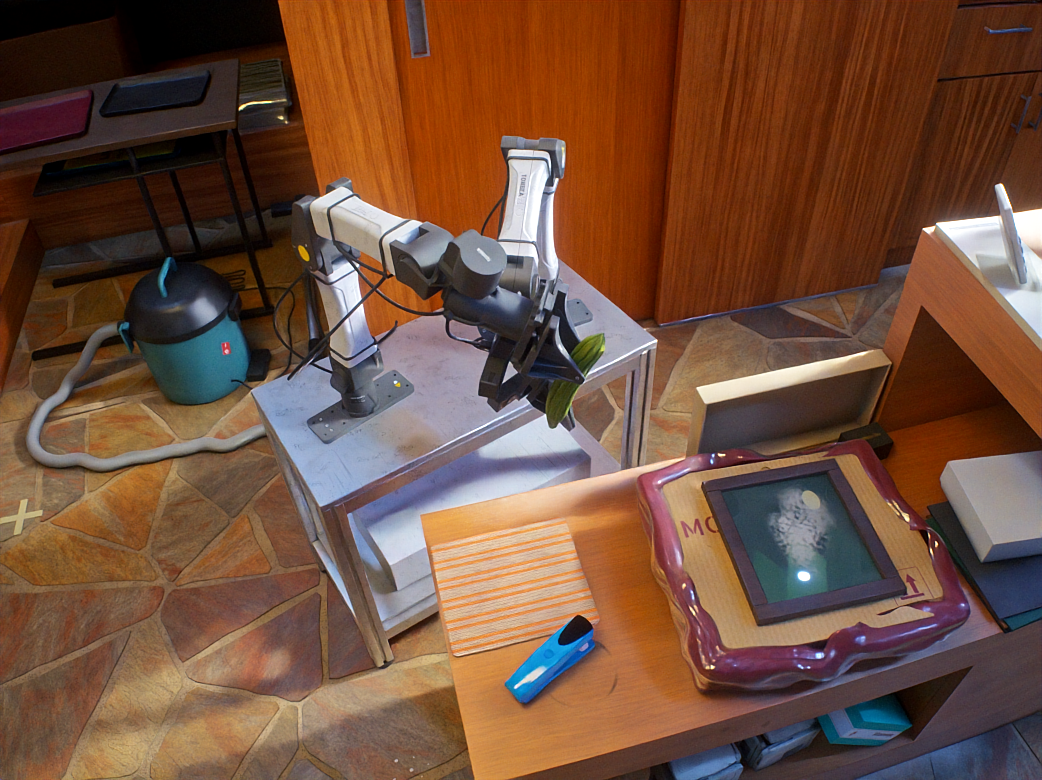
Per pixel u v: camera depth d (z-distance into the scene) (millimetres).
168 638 1838
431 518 1322
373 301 2232
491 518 1319
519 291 1262
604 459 1990
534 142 1369
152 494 2142
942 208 2577
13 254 2723
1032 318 998
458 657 1148
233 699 1729
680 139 2111
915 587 1099
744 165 2216
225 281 2319
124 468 2209
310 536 1840
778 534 1157
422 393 1535
